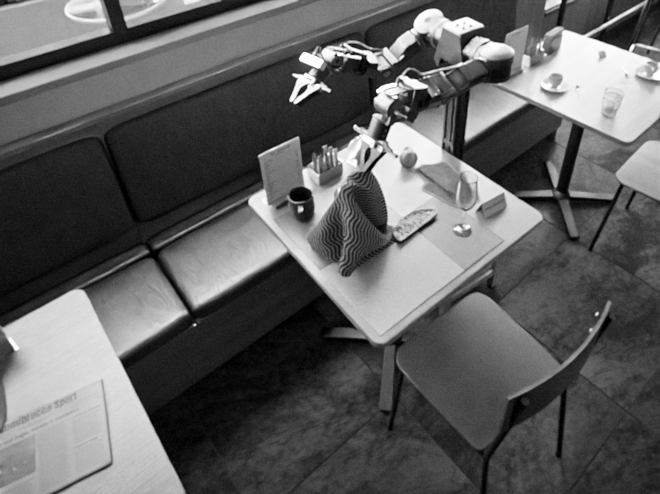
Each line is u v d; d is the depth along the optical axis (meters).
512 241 1.574
